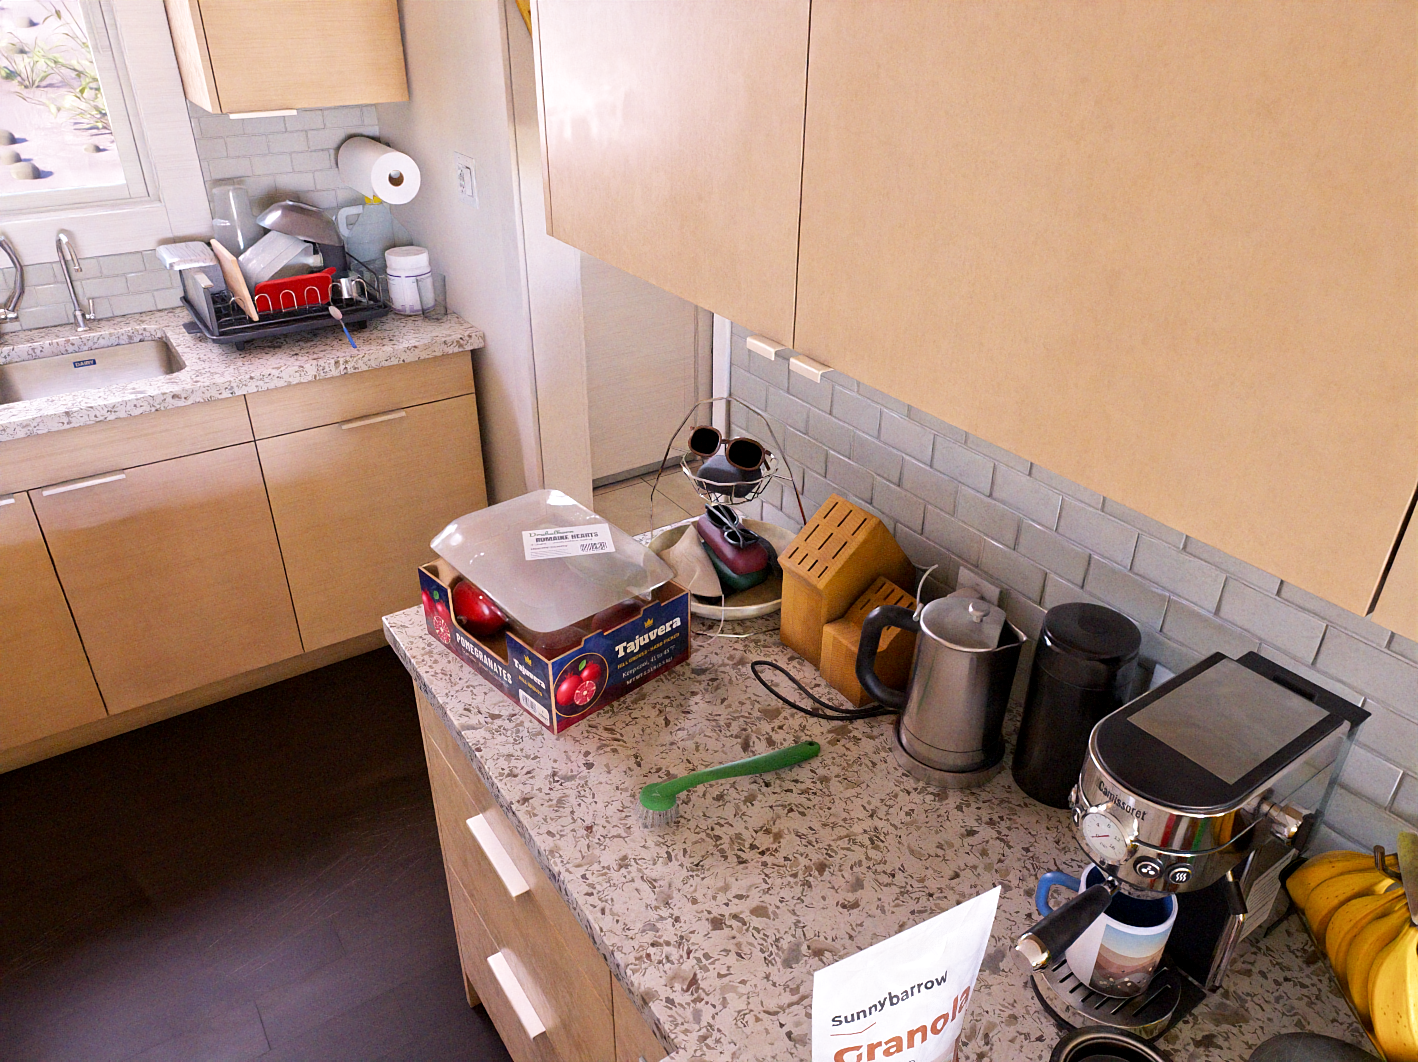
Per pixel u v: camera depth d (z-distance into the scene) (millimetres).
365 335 2594
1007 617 1322
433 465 2737
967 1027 947
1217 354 649
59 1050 1880
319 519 2618
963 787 1212
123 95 2566
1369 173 549
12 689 2364
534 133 2178
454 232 2612
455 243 2627
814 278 958
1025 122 720
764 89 944
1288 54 567
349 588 2748
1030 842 1145
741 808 1185
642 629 1337
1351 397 588
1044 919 853
